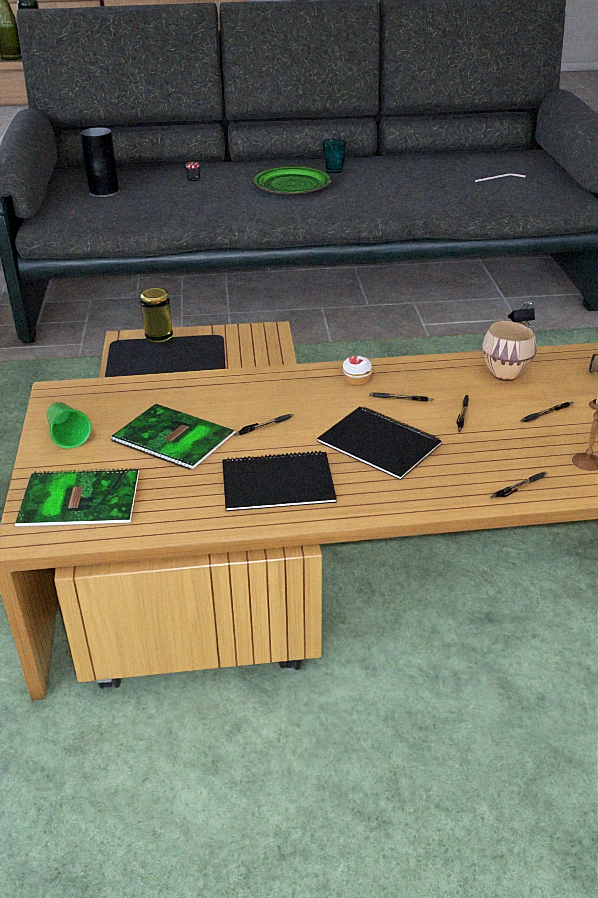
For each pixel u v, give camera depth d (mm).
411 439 1848
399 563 2094
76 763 1664
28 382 2767
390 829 1551
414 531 1657
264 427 1907
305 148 3206
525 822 1564
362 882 1476
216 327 2360
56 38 2990
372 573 2064
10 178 2688
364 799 1601
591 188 2881
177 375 2084
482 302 3213
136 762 1667
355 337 3011
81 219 2821
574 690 1792
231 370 2101
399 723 1729
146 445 1839
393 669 1836
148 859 1515
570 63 5932
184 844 1534
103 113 3095
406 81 3153
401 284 3339
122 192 3012
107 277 3411
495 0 3090
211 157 3211
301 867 1499
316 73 3106
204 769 1652
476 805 1590
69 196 2993
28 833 1551
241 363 2206
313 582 1676
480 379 2058
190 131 3168
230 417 1939
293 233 2800
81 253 2758
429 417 1933
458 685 1807
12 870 1500
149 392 2025
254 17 3026
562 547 2137
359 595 2013
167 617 1681
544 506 1685
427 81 3155
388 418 1907
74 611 1643
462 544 2147
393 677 1822
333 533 1635
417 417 1933
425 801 1598
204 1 5119
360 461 1804
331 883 1475
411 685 1805
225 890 1468
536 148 3440
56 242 2743
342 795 1605
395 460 1792
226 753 1679
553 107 3133
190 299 3253
